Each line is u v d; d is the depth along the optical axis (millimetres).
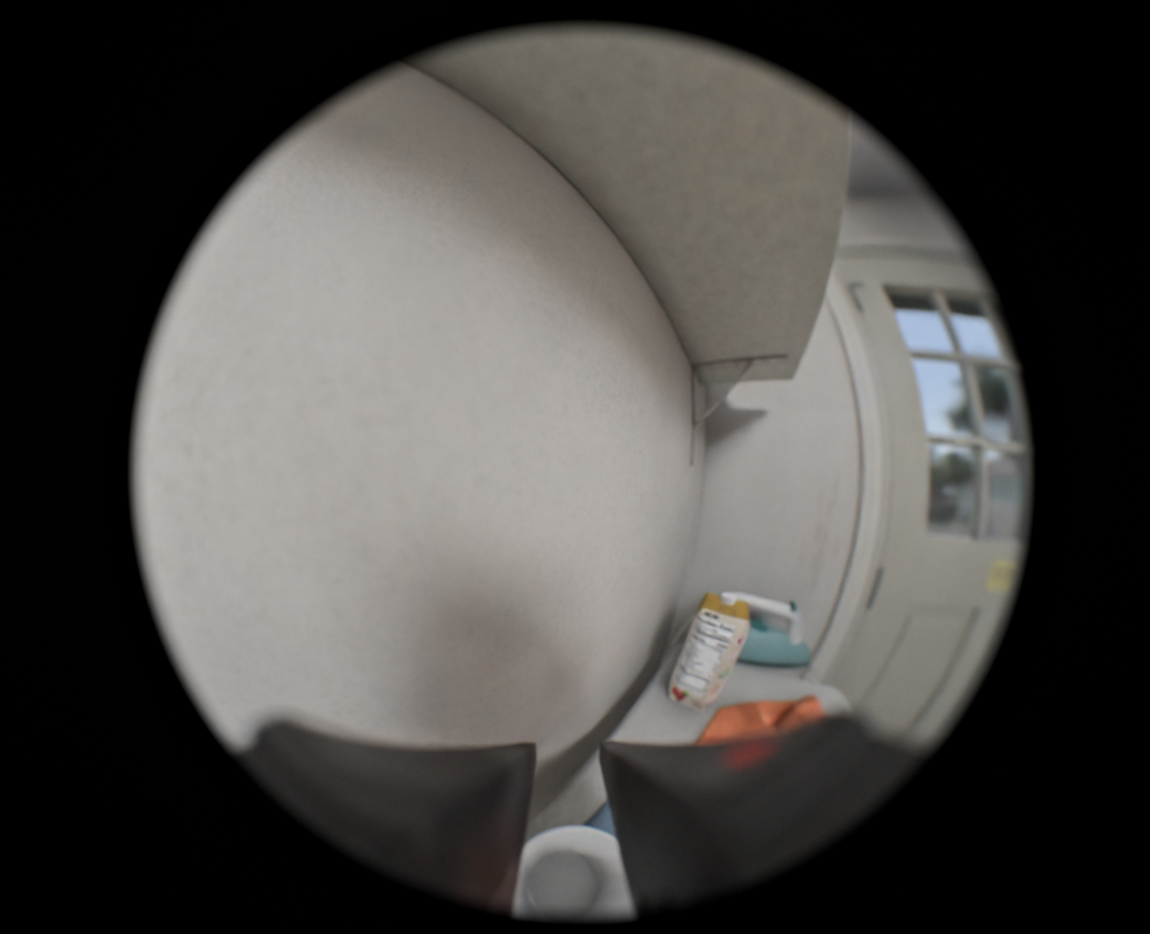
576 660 130
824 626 232
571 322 102
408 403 51
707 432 512
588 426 120
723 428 481
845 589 216
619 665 206
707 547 482
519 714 85
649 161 53
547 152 51
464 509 69
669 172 59
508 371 78
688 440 329
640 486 182
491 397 73
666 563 288
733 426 463
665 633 419
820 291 100
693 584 490
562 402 102
